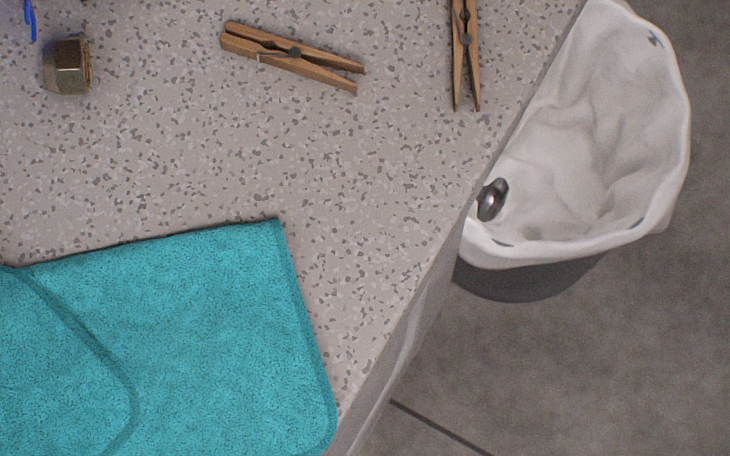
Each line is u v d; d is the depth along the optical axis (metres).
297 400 0.650
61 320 0.656
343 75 0.702
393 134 0.693
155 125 0.694
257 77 0.702
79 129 0.693
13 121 0.695
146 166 0.688
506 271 1.420
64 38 0.686
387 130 0.694
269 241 0.666
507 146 1.612
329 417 0.649
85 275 0.665
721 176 1.641
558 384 1.569
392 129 0.694
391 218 0.681
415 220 0.680
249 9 0.713
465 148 0.691
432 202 0.683
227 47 0.701
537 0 0.715
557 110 1.560
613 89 1.453
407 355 1.351
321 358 0.656
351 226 0.679
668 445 1.549
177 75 0.702
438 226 0.680
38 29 0.709
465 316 1.591
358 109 0.697
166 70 0.703
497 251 1.299
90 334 0.657
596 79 1.485
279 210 0.682
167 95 0.699
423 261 0.674
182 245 0.667
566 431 1.553
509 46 0.707
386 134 0.693
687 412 1.560
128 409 0.640
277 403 0.648
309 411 0.648
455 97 0.688
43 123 0.694
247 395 0.646
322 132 0.693
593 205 1.613
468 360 1.576
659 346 1.582
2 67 0.703
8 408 0.638
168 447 0.642
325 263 0.674
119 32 0.709
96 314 0.661
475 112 0.697
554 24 0.711
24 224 0.679
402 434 1.552
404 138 0.693
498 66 0.704
